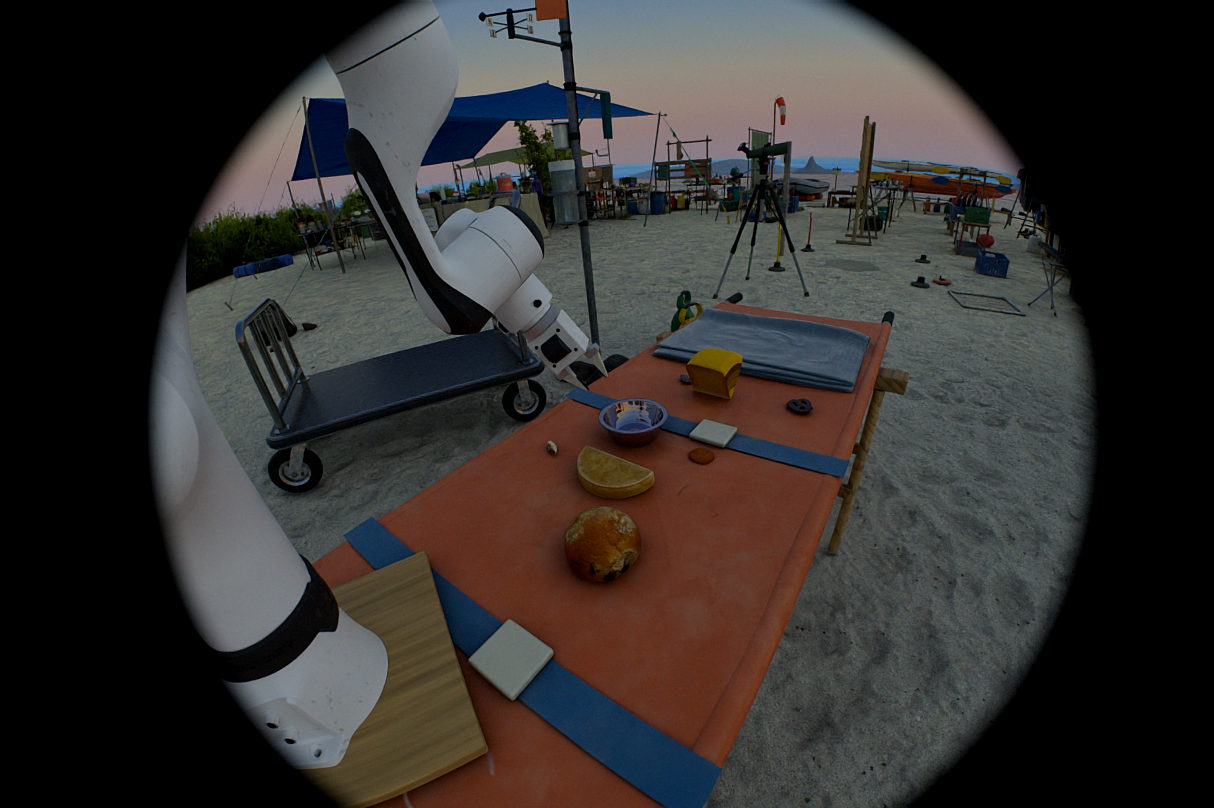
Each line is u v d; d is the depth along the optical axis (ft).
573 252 20.570
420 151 1.184
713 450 2.383
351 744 1.074
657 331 9.437
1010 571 3.327
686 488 2.108
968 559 3.523
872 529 3.983
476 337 6.910
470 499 2.138
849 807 2.067
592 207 39.544
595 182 37.791
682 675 1.300
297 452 4.795
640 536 1.746
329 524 4.548
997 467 4.573
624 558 1.641
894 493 4.389
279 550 0.965
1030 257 16.918
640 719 1.184
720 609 1.499
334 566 1.760
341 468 5.524
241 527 0.830
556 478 2.248
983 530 3.789
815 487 2.015
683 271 14.872
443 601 1.604
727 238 21.553
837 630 3.120
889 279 12.634
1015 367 6.847
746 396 2.907
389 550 1.837
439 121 1.172
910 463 4.802
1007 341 7.917
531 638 1.418
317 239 49.858
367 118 1.055
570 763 1.098
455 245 1.581
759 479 2.118
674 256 17.661
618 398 2.987
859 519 4.115
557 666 1.356
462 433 6.119
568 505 2.067
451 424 6.375
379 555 1.811
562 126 5.435
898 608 3.211
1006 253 17.333
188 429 0.573
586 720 1.195
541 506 2.072
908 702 2.563
